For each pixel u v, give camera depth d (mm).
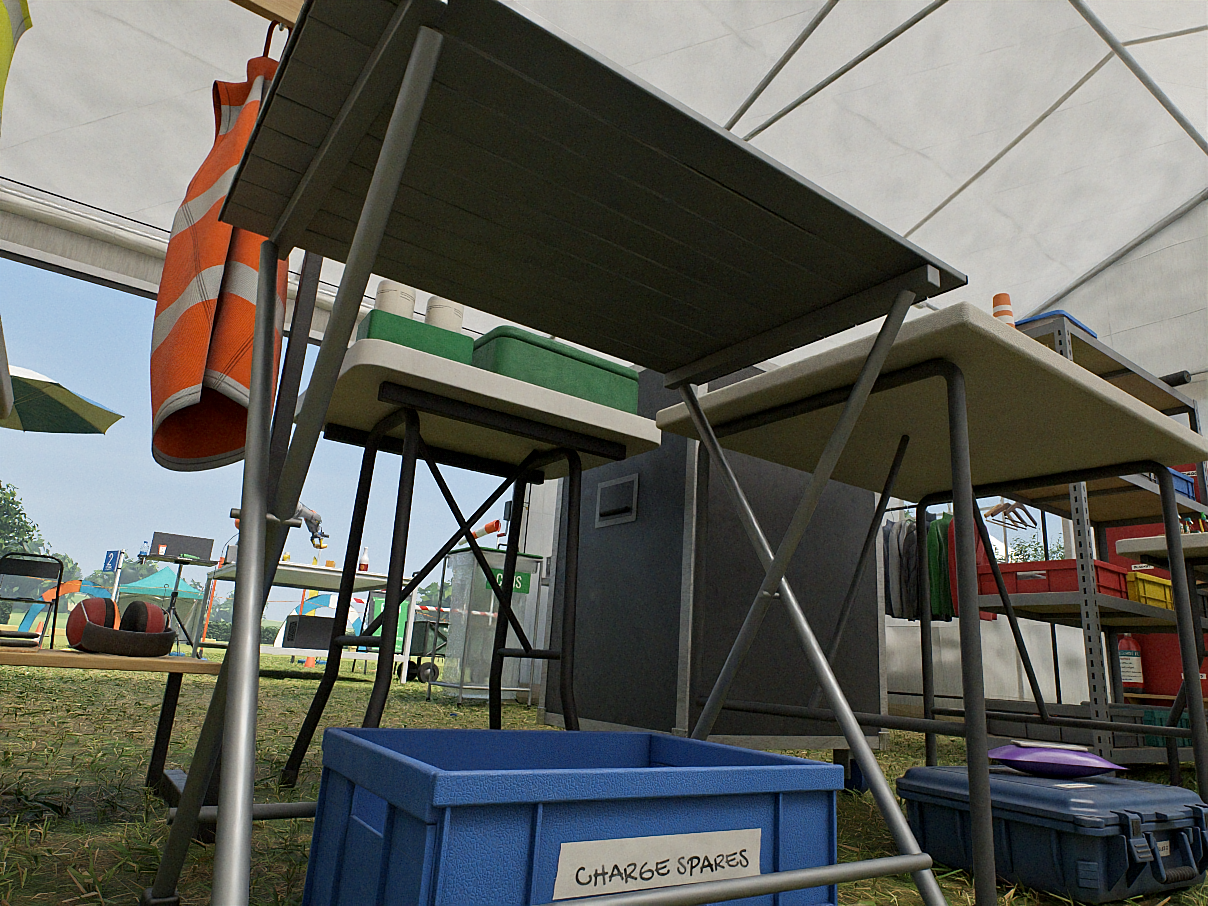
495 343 1404
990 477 1551
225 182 1166
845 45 3582
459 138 682
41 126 3315
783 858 659
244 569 545
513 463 1731
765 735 1545
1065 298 5321
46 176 3511
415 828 532
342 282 565
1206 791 1205
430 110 648
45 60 3097
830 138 3992
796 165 4106
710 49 3494
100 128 3356
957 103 3924
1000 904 916
